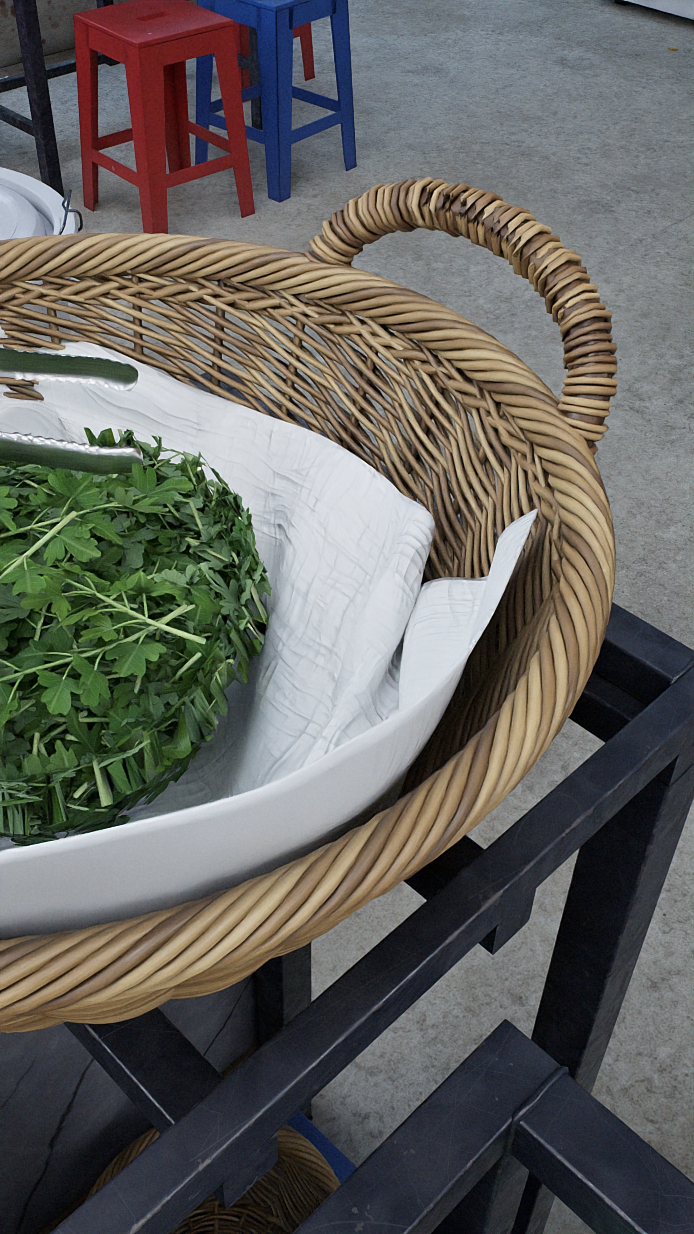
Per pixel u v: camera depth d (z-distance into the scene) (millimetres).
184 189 3080
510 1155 510
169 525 525
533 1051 514
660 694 559
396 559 488
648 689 563
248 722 511
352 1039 424
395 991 432
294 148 3287
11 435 491
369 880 318
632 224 2977
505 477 505
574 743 1727
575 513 432
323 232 562
